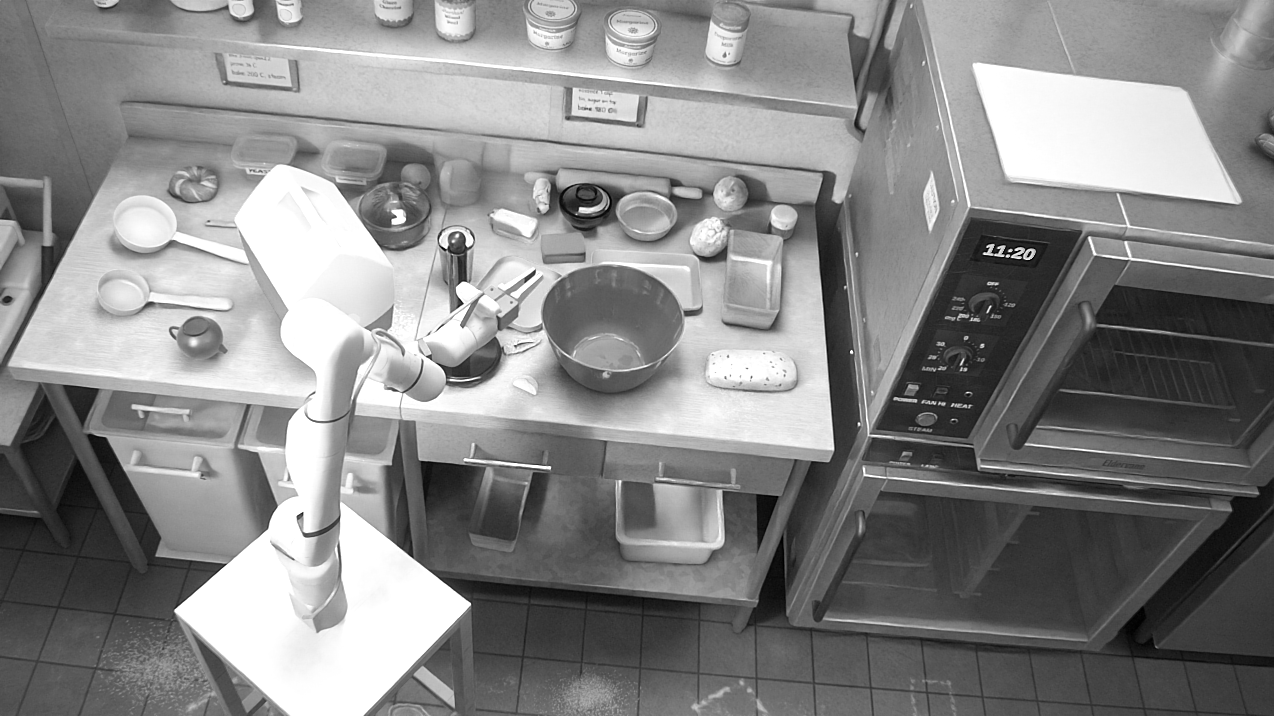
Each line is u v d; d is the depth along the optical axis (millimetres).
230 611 2061
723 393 2270
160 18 2142
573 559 2792
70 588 2819
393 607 2100
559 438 2251
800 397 2282
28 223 2911
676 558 2782
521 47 2181
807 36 2300
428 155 2601
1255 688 2953
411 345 1902
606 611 2931
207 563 2905
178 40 2118
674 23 2283
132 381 2160
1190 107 1964
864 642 2942
